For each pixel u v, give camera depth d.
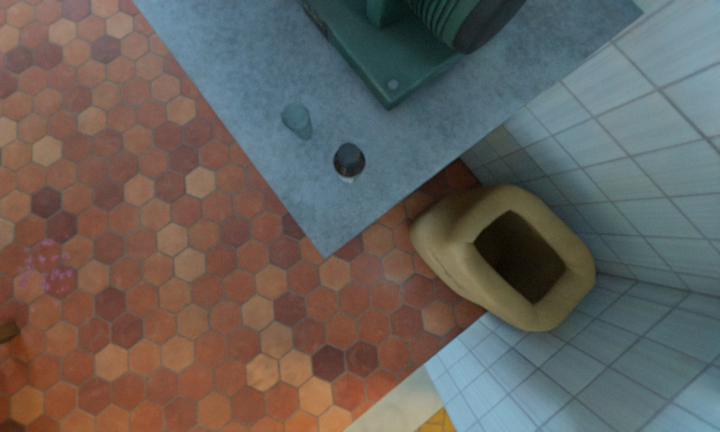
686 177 0.532
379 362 1.154
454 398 0.889
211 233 1.222
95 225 1.227
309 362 1.153
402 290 1.191
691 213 0.567
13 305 1.183
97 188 1.248
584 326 0.804
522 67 0.412
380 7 0.341
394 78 0.373
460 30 0.282
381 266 1.204
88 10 1.363
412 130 0.400
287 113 0.403
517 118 0.804
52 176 1.255
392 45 0.379
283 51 0.416
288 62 0.414
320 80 0.410
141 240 1.218
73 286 1.193
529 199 0.749
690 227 0.587
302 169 0.393
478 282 0.723
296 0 0.418
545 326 0.704
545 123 0.731
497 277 0.724
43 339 1.165
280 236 1.221
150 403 1.133
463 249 0.726
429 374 1.073
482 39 0.301
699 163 0.499
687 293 0.691
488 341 1.014
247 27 0.421
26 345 1.162
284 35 0.419
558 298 0.709
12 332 1.142
